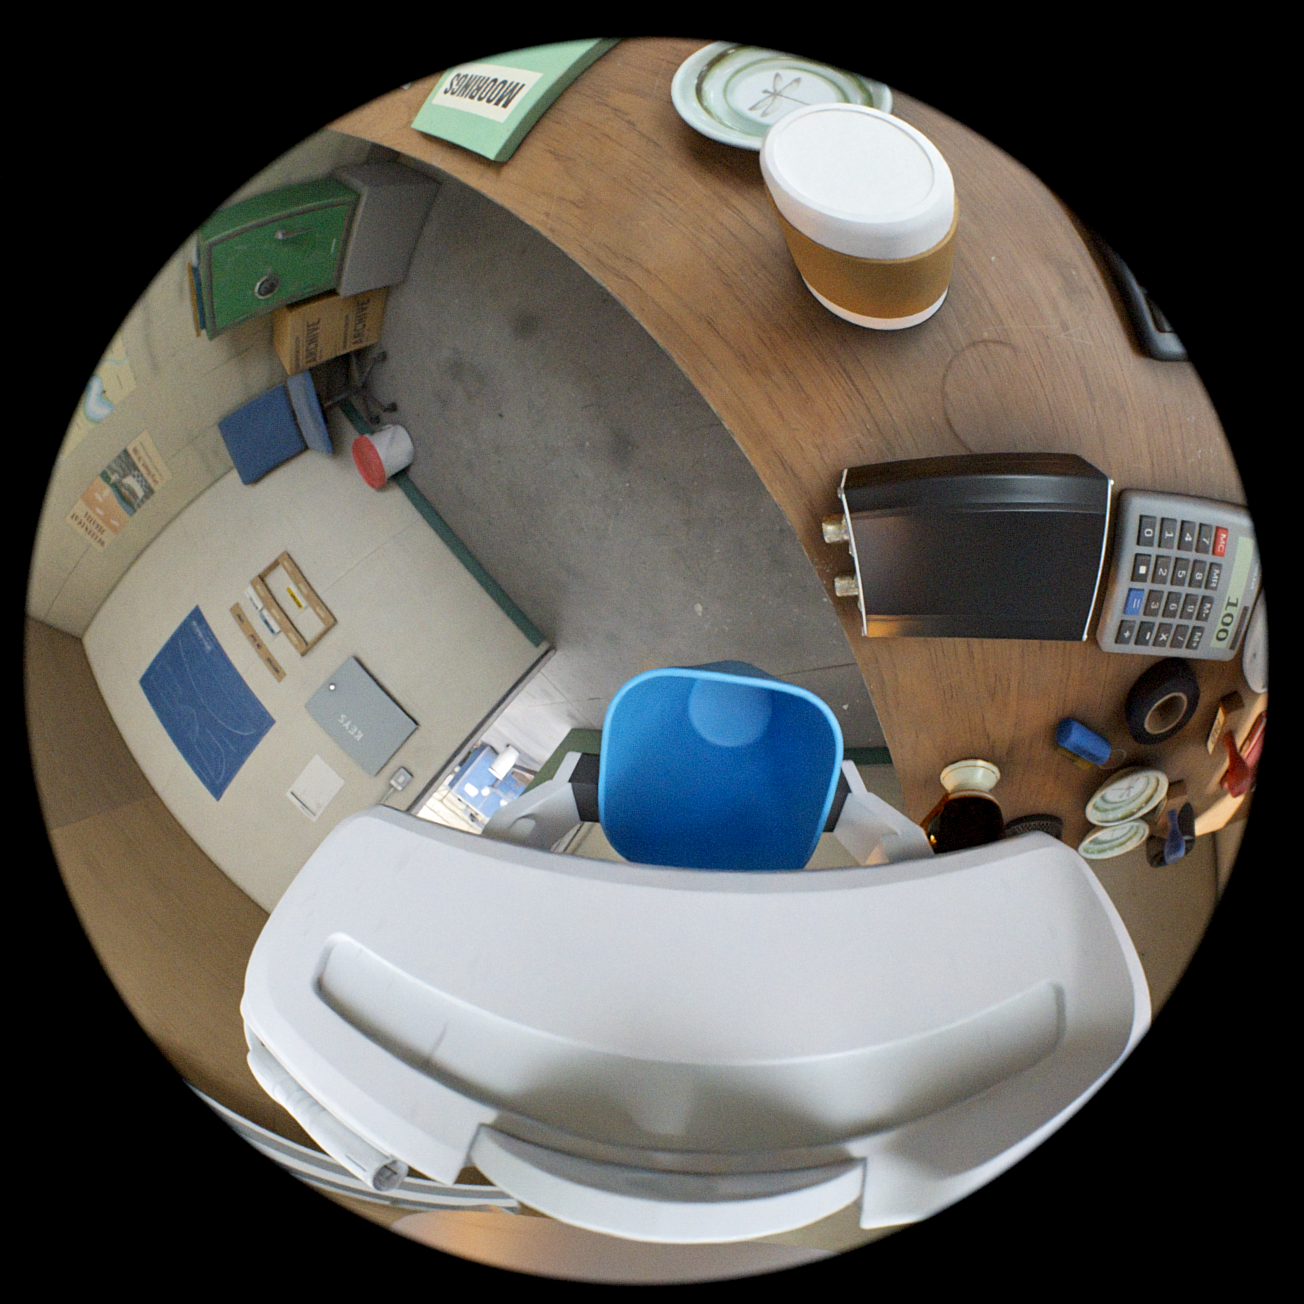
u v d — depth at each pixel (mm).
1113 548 70
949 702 206
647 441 933
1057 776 166
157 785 548
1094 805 133
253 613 1100
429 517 1787
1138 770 85
